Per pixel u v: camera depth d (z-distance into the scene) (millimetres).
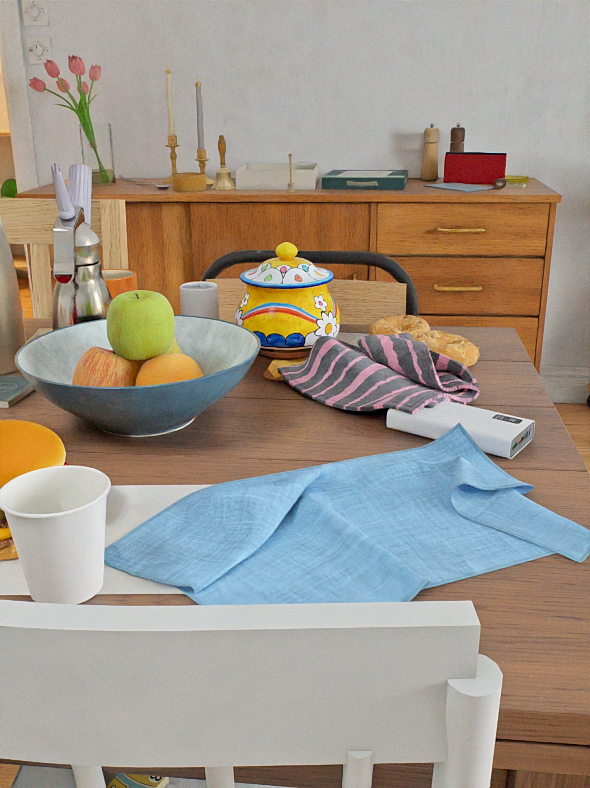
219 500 711
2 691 368
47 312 1462
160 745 372
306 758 376
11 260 1068
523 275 2403
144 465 821
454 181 2592
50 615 361
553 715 492
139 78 2757
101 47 2735
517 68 2616
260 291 1092
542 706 497
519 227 2356
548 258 2376
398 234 2401
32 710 369
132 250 2538
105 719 368
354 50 2651
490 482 740
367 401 944
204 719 367
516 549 662
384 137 2736
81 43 2738
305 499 717
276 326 1080
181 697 362
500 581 622
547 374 2945
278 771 609
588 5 2531
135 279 1208
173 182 2482
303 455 838
